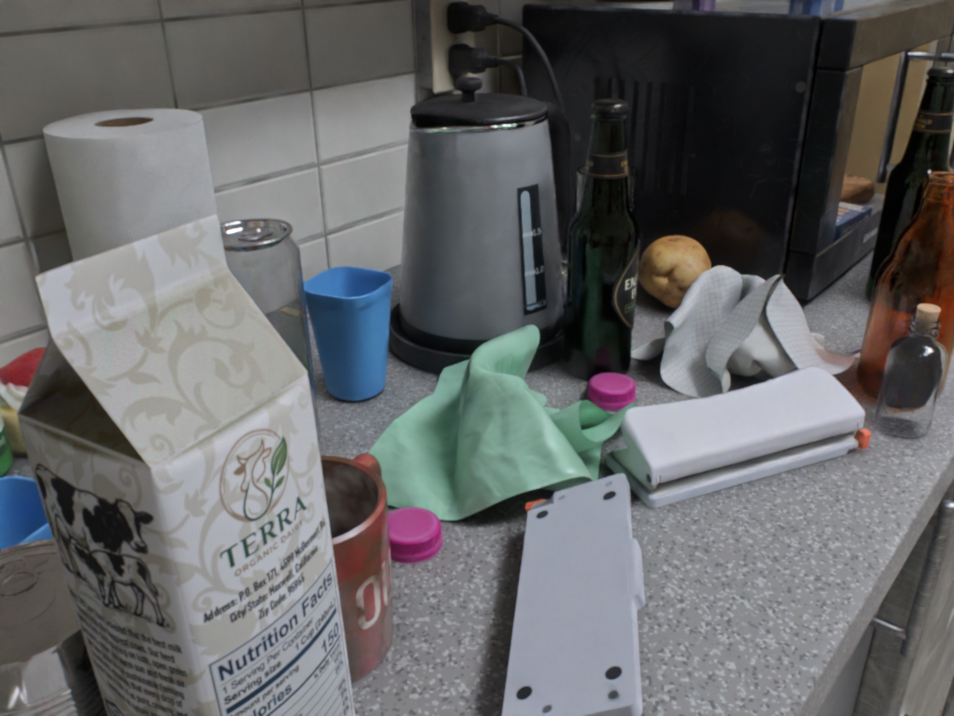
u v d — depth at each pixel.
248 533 0.277
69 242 0.640
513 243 0.719
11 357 0.689
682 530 0.554
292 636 0.307
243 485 0.272
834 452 0.624
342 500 0.474
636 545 0.453
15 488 0.445
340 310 0.665
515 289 0.733
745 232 0.875
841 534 0.547
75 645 0.331
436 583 0.512
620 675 0.376
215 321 0.283
